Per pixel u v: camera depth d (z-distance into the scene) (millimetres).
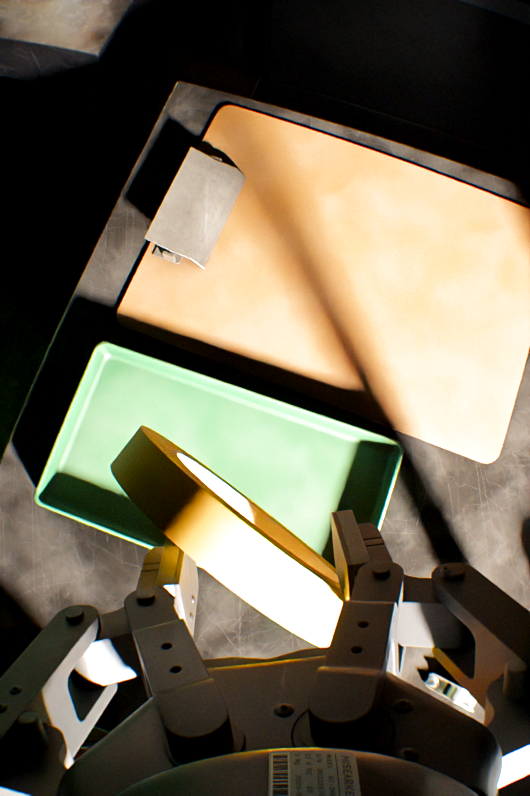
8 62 721
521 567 472
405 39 1781
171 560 189
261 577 184
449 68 1755
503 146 1688
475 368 508
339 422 474
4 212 1625
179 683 126
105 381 503
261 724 121
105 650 161
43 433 495
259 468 487
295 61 1752
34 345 810
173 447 250
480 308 521
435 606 160
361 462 489
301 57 1756
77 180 1278
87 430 493
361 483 485
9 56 709
